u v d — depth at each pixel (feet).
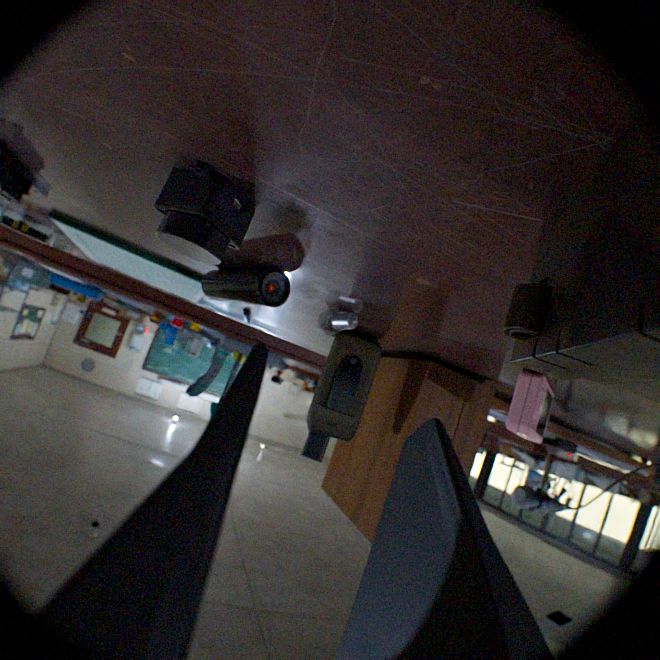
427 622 0.199
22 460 11.951
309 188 0.491
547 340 0.272
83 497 11.525
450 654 0.175
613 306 0.199
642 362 0.205
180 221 0.537
